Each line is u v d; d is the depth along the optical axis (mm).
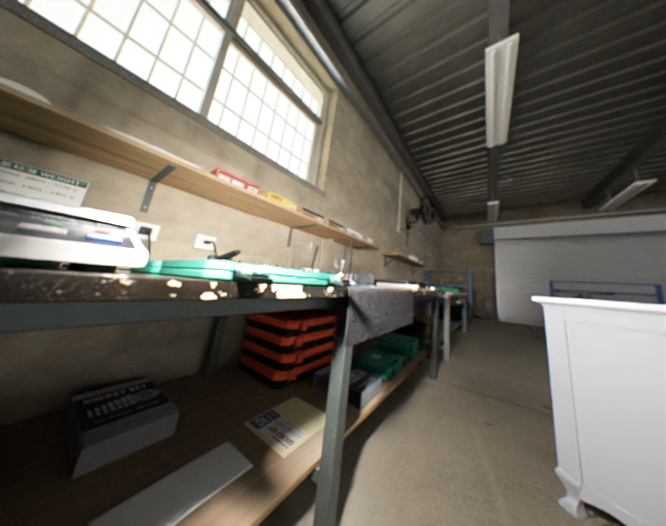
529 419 1053
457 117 2722
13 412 584
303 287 362
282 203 1123
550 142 3069
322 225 1317
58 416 609
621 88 2203
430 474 697
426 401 1151
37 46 632
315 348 1002
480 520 567
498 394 1293
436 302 1543
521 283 4959
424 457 766
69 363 664
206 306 287
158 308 246
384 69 2212
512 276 5087
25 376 600
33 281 147
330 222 1461
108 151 649
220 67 1179
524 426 993
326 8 1671
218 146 1056
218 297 248
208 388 817
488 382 1459
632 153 3067
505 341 2803
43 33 642
